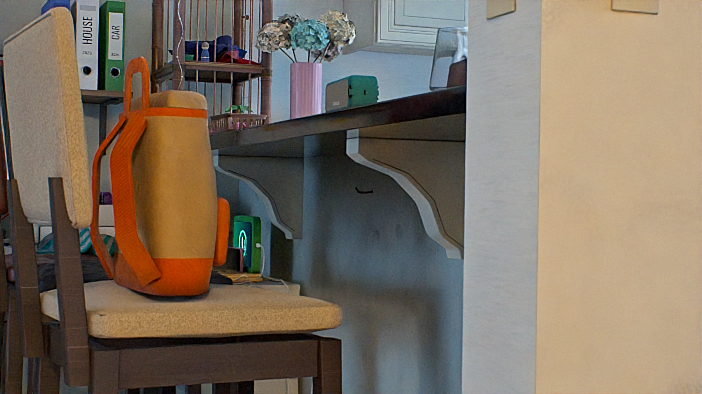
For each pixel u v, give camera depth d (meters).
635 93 1.367
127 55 3.915
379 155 2.194
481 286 1.445
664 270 1.383
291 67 3.455
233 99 3.966
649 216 1.374
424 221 2.288
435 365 2.431
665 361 1.383
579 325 1.337
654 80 1.377
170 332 1.546
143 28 3.936
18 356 2.463
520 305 1.352
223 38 3.759
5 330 3.763
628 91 1.363
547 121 1.321
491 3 1.423
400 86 4.303
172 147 1.643
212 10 4.028
